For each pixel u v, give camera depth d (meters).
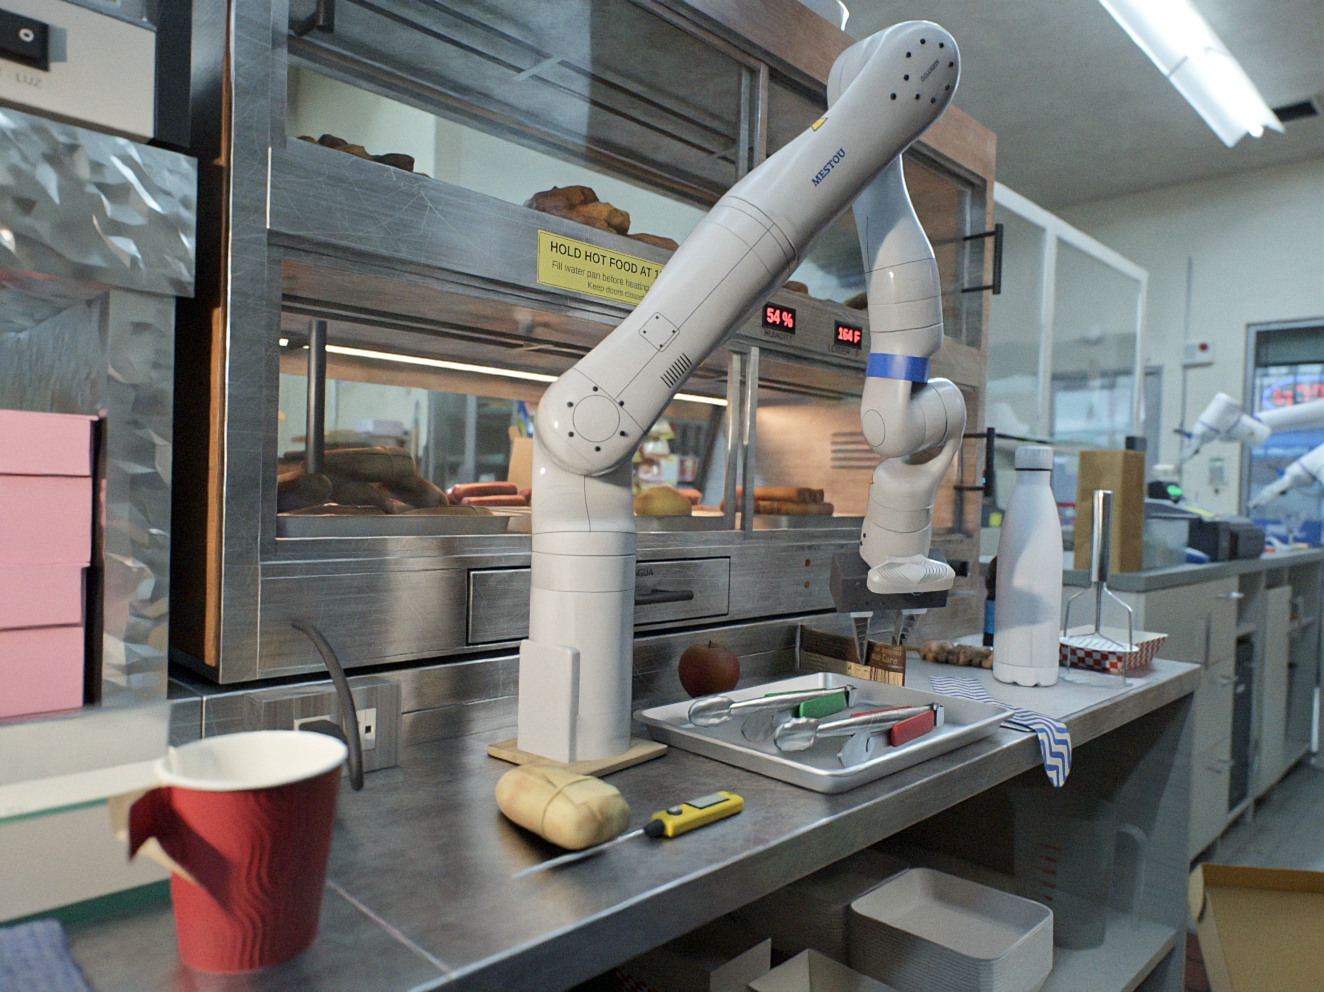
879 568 0.954
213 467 0.699
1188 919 2.474
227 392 0.686
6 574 0.601
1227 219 6.267
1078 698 1.086
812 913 1.187
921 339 0.865
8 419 0.601
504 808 0.633
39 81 0.595
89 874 0.477
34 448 0.612
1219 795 2.832
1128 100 5.148
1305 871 1.827
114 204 0.626
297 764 0.499
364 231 0.759
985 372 1.580
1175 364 6.491
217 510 0.696
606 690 0.759
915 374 0.870
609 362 0.738
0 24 0.573
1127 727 1.405
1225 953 1.828
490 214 0.847
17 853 0.455
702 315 0.752
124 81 0.630
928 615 1.469
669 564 1.033
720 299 0.754
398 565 0.793
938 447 0.926
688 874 0.559
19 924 0.456
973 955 1.033
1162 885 1.369
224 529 0.689
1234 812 3.062
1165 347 6.538
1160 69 4.769
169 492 0.668
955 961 1.046
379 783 0.707
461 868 0.557
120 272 0.630
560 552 0.751
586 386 0.734
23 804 0.477
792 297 1.180
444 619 0.828
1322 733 3.954
